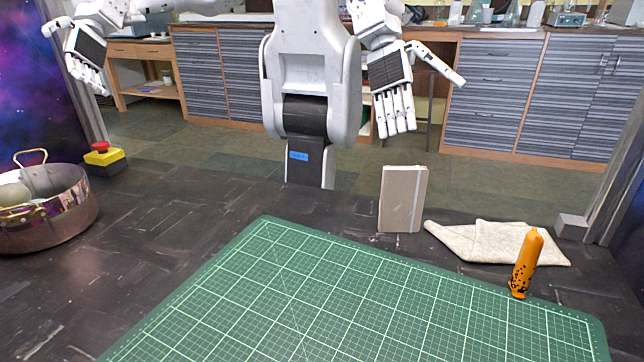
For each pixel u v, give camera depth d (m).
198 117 3.325
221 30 2.801
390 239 0.656
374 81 0.654
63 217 0.644
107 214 0.748
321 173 0.847
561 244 0.635
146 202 0.788
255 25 2.659
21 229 0.605
